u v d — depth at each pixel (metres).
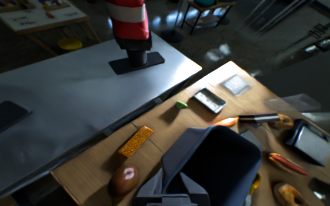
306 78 0.949
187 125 0.302
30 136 0.199
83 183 0.215
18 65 1.109
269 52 2.097
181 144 0.228
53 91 0.236
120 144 0.253
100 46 0.304
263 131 0.343
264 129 0.347
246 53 1.941
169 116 0.302
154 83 0.292
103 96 0.252
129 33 0.150
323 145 0.327
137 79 0.287
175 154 0.208
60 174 0.213
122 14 0.111
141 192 0.094
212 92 0.342
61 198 0.804
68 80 0.251
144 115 0.290
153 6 1.945
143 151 0.256
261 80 1.328
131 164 0.242
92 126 0.224
